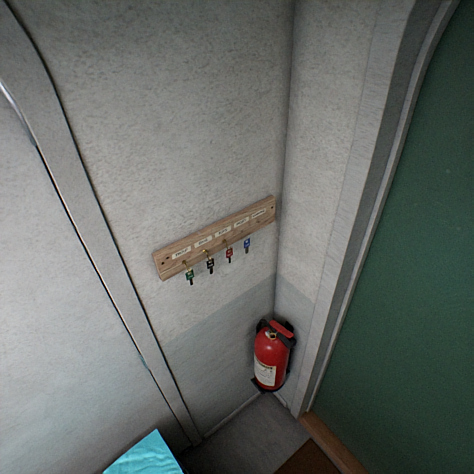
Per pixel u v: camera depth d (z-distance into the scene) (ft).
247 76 2.031
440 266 2.280
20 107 1.322
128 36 1.460
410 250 2.450
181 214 2.297
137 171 1.892
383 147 2.022
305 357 4.088
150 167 1.934
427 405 3.030
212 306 3.241
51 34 1.290
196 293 2.940
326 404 4.999
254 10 1.798
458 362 2.499
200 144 2.081
